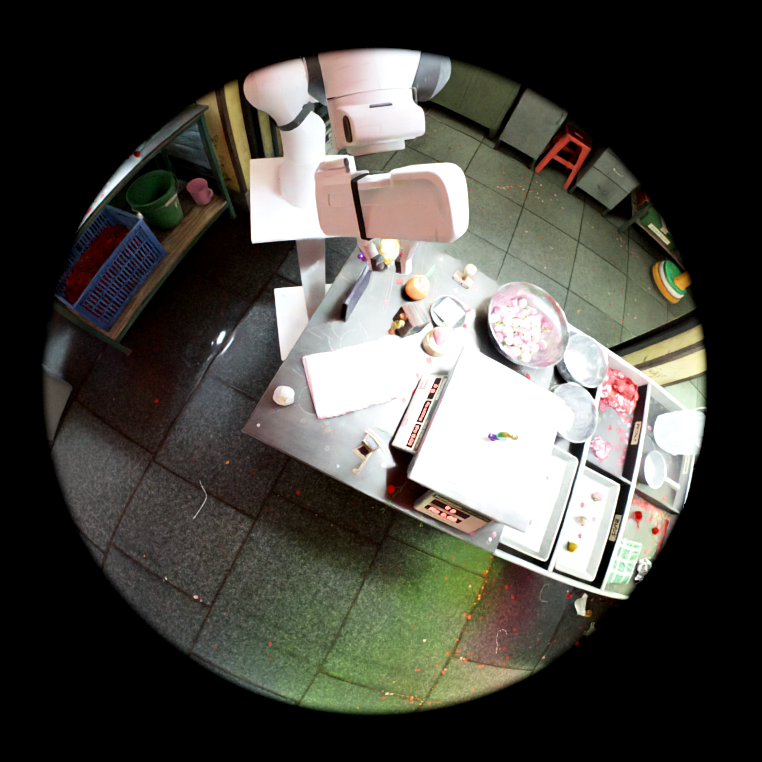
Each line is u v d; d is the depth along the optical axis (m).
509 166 2.317
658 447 0.927
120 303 1.328
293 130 0.594
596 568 0.754
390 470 0.714
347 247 1.846
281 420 0.704
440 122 2.336
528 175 2.329
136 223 1.273
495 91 1.937
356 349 0.754
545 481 0.816
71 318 1.030
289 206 0.816
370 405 0.738
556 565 0.753
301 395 0.726
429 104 2.393
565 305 2.017
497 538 0.712
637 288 2.219
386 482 0.706
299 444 0.697
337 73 0.222
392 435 0.734
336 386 0.733
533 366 0.777
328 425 0.718
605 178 2.047
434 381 0.721
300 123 0.577
